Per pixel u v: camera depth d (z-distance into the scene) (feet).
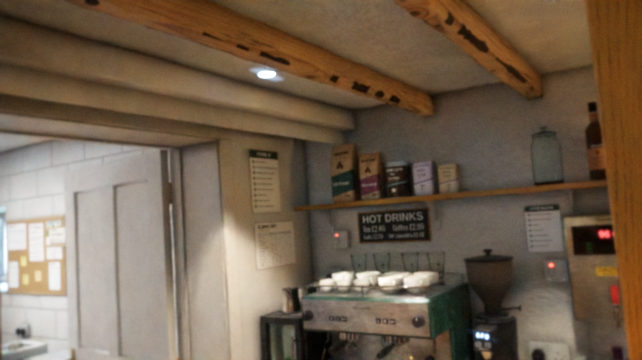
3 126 5.492
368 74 6.146
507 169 7.264
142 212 8.102
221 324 7.173
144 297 8.019
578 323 6.709
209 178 7.388
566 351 6.667
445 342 6.655
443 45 5.502
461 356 6.777
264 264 7.910
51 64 4.322
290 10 4.320
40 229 13.662
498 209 7.310
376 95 6.344
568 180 6.825
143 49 5.033
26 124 5.472
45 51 4.289
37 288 13.657
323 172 8.949
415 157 8.022
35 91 4.394
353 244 8.575
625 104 1.842
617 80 1.850
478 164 7.497
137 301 8.140
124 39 4.724
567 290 6.795
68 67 4.445
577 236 6.363
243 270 7.527
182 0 3.767
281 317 7.376
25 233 14.065
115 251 8.530
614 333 6.444
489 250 6.724
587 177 6.706
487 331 6.218
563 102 6.886
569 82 6.854
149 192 7.915
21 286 14.098
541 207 6.980
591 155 6.294
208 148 7.418
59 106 5.391
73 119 5.515
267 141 8.302
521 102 7.189
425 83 7.104
